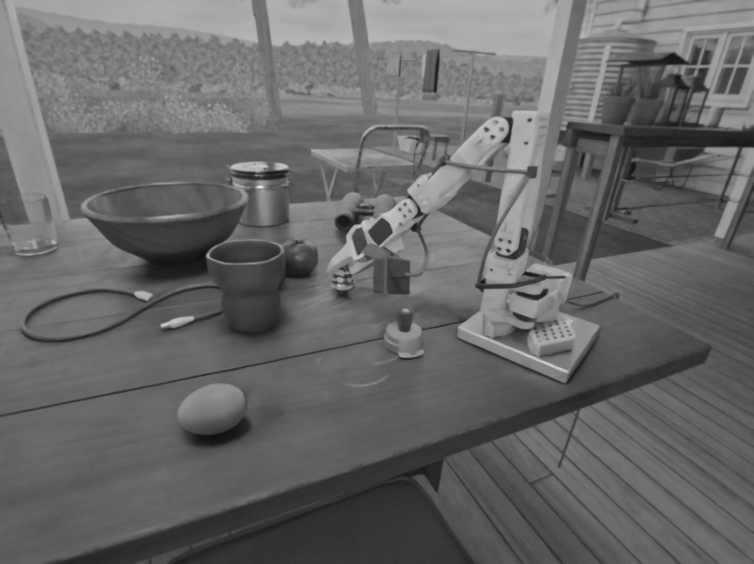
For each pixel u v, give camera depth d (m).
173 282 0.629
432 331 0.529
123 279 0.631
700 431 1.408
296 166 5.951
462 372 0.453
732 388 1.634
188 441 0.349
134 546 0.275
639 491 1.180
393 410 0.395
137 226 0.578
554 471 1.237
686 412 1.495
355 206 0.921
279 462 0.334
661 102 2.044
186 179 4.864
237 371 0.439
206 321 0.529
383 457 0.344
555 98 2.067
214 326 0.519
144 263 0.690
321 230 0.889
